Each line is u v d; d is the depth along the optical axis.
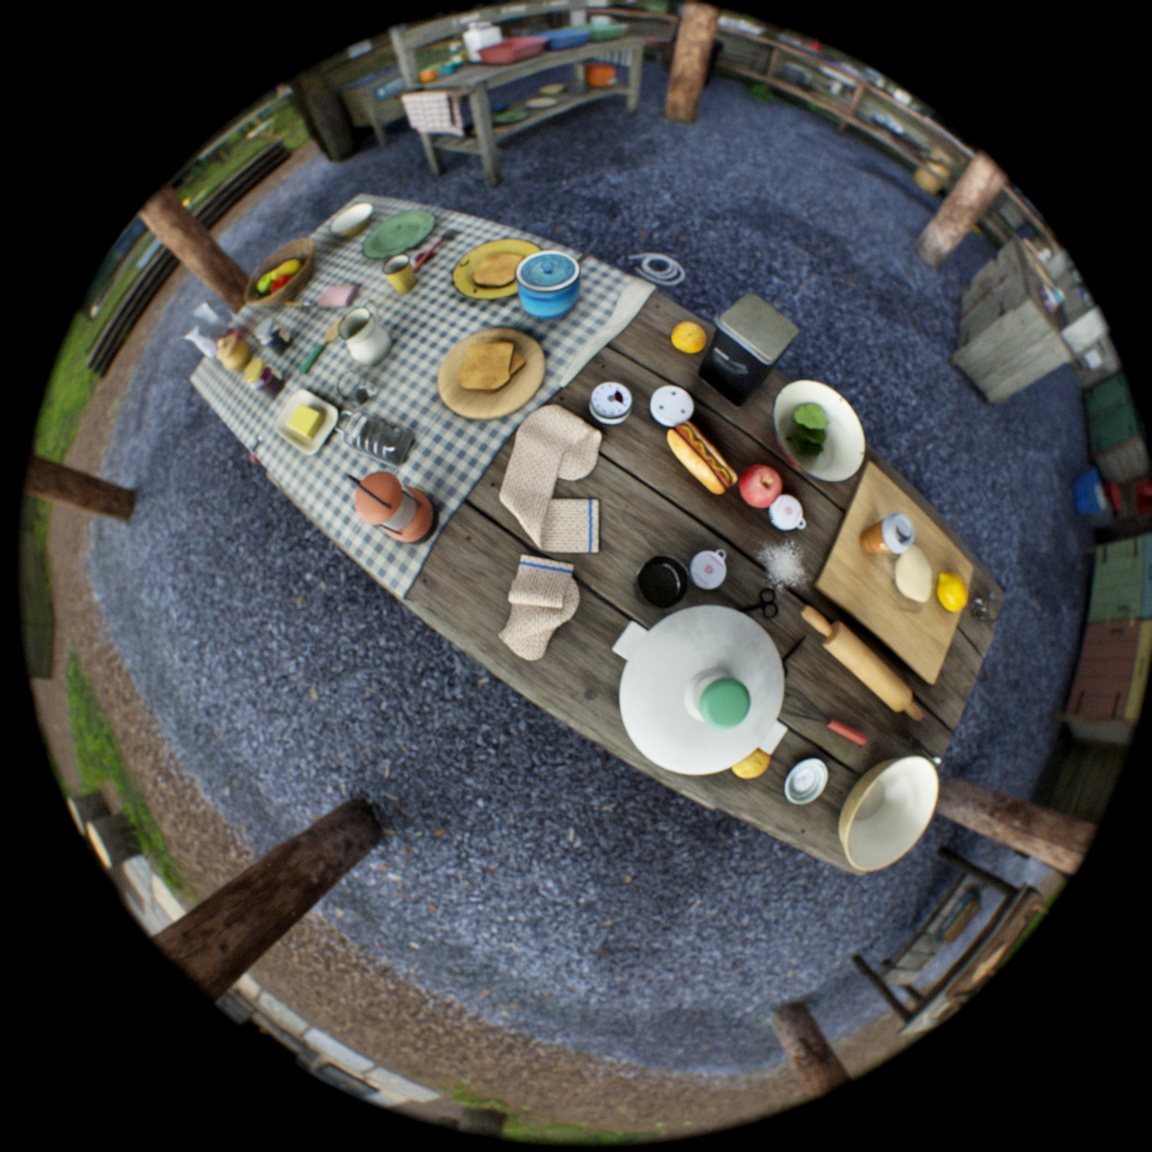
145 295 1.698
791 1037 0.991
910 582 0.711
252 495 1.561
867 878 1.355
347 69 1.067
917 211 1.897
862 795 0.606
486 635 0.755
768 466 0.793
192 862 1.300
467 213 1.747
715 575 0.740
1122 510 1.310
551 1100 1.105
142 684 1.438
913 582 0.709
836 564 0.751
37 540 1.444
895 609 0.740
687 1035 1.232
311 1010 1.176
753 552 0.774
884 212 1.862
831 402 0.751
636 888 1.375
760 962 1.306
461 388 0.790
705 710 0.515
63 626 1.449
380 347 0.777
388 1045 1.165
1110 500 1.375
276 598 1.504
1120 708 0.781
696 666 0.601
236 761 1.420
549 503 0.773
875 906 1.327
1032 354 1.078
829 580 0.747
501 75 1.018
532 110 1.564
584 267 0.849
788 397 0.757
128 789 1.331
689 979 1.305
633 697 0.608
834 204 1.828
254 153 1.608
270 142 1.652
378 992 1.253
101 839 0.869
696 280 1.682
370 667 1.479
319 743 1.440
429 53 1.240
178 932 0.319
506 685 1.479
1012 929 0.597
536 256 0.713
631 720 0.607
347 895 1.348
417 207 0.892
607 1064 1.191
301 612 1.501
